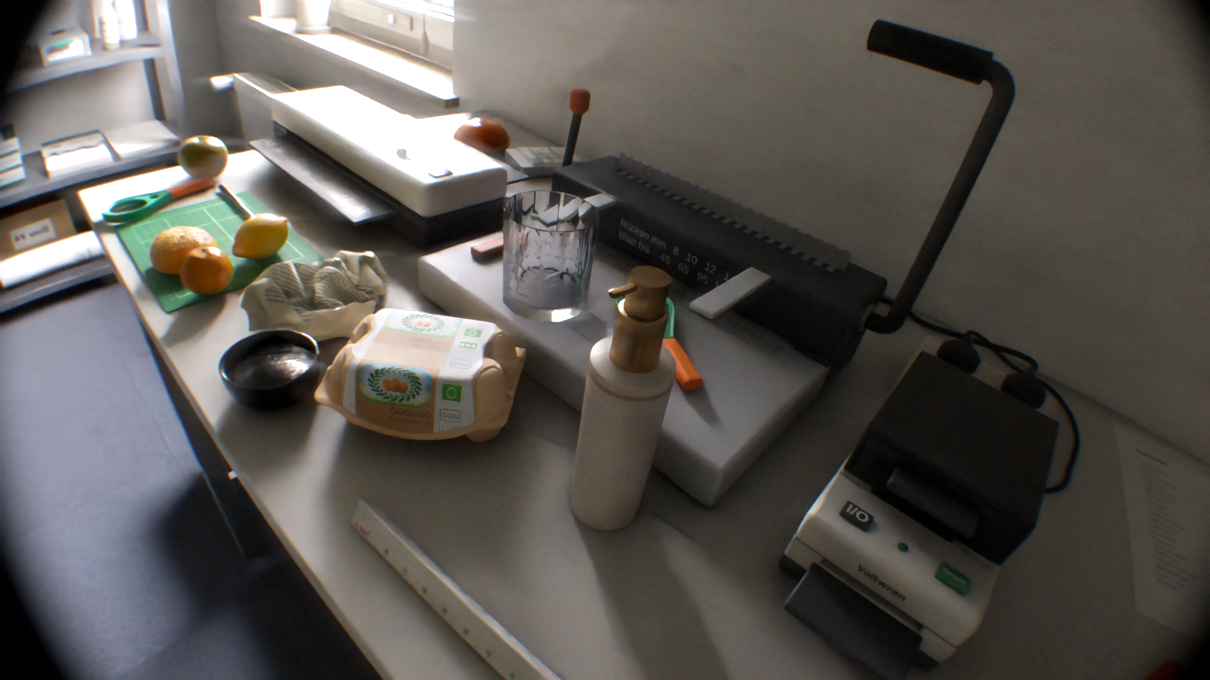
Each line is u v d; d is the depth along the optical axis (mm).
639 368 345
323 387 447
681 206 654
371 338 454
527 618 362
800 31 739
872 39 475
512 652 327
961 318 744
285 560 1246
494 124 983
